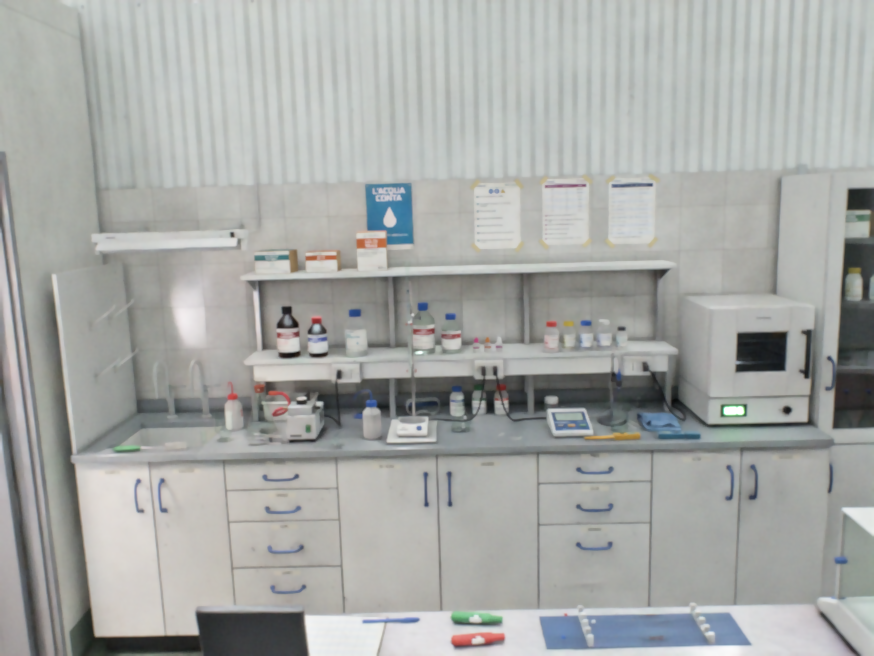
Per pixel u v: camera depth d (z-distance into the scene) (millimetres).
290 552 2926
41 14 2905
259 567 2993
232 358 3454
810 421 3061
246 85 3247
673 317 3395
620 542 2948
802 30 3186
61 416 2976
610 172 3290
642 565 2963
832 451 3018
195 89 3257
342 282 3387
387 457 2900
